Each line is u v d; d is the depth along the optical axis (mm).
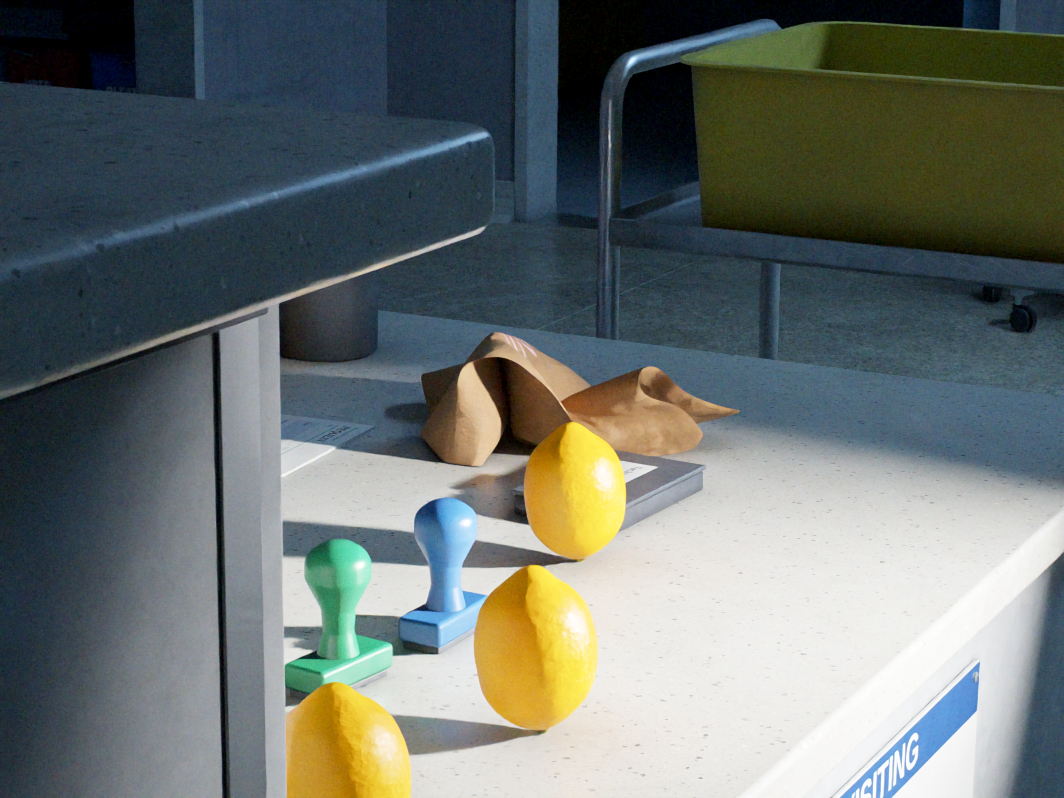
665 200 2643
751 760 1249
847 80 2391
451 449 1737
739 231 2446
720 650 1396
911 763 1478
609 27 8810
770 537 1590
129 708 786
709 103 2463
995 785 1655
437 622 1382
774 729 1288
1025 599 1663
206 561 813
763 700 1326
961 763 1568
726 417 1862
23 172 706
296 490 1678
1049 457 1769
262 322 825
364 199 734
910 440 1807
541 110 6536
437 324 2139
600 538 1514
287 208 699
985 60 2717
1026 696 1695
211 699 826
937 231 2393
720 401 1906
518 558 1546
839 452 1776
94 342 629
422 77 6594
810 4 9015
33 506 731
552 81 6570
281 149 747
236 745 839
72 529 749
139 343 648
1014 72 2705
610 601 1472
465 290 5765
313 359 2010
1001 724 1650
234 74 6028
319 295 1994
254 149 746
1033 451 1783
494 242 6295
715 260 6109
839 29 2778
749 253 2446
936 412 1881
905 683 1397
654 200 2619
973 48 2721
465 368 1725
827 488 1693
